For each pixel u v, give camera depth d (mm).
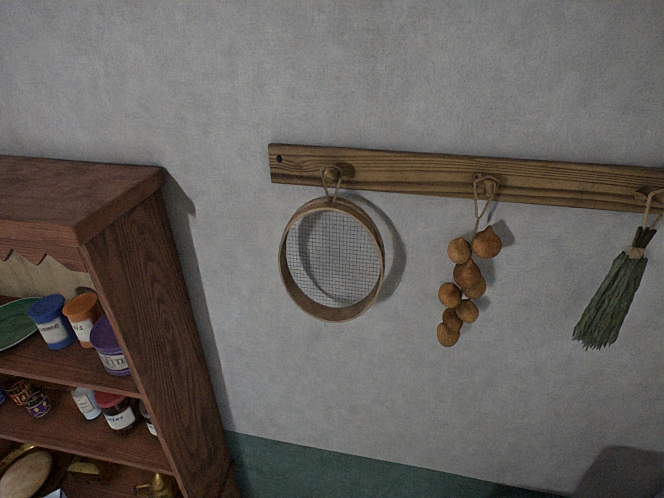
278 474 1325
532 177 612
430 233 723
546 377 857
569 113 573
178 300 884
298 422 1134
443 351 874
